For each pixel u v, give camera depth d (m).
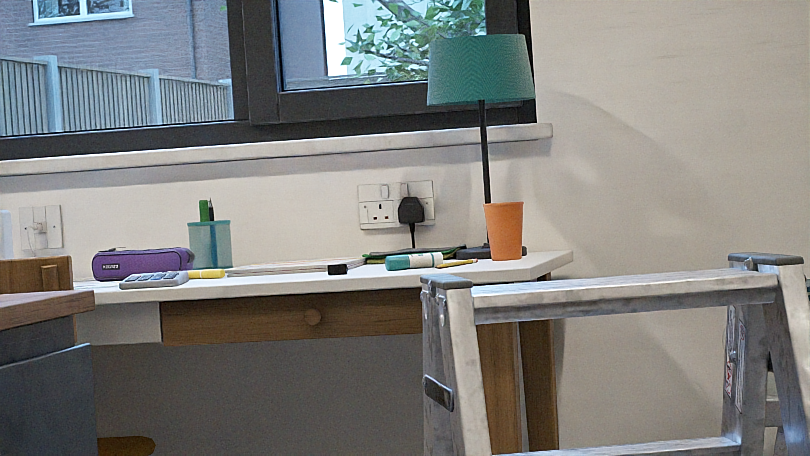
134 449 3.640
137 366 4.030
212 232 3.838
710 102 3.800
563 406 3.871
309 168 3.951
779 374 2.402
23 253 4.068
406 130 4.029
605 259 3.847
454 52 3.652
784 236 3.782
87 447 2.069
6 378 1.874
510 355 3.286
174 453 4.022
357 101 4.023
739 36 3.786
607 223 3.844
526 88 3.674
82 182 4.040
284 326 3.375
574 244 3.857
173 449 4.022
